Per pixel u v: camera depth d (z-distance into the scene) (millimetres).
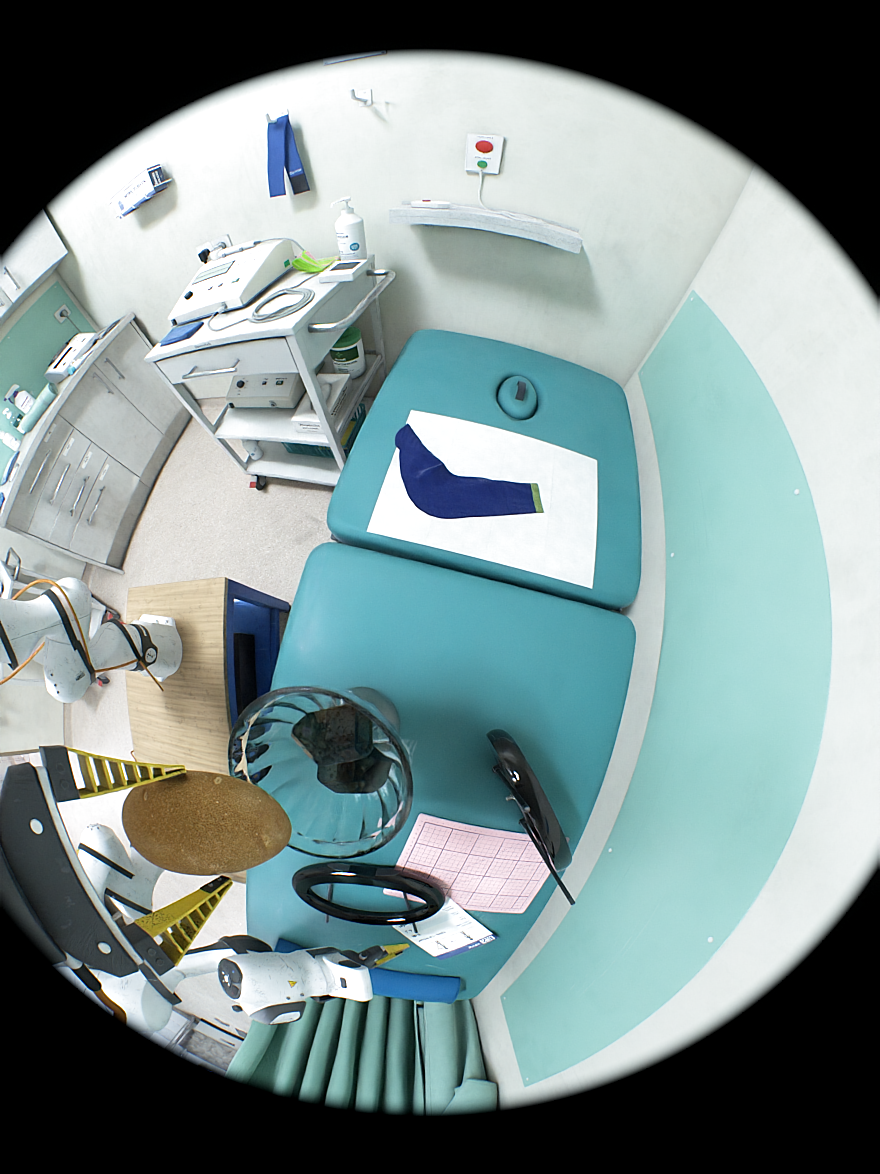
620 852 353
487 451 565
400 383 608
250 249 380
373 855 397
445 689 469
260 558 1158
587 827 493
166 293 541
